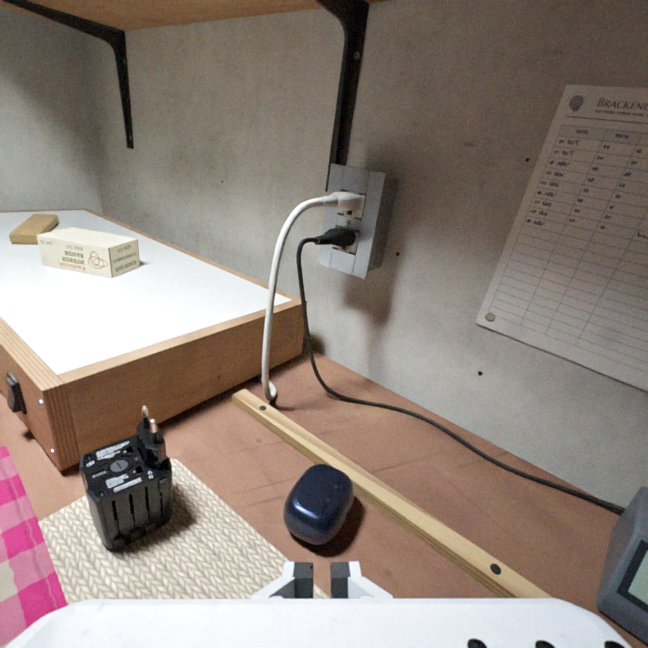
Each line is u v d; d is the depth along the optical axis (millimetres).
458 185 379
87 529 269
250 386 455
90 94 789
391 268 451
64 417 292
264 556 268
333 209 425
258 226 575
